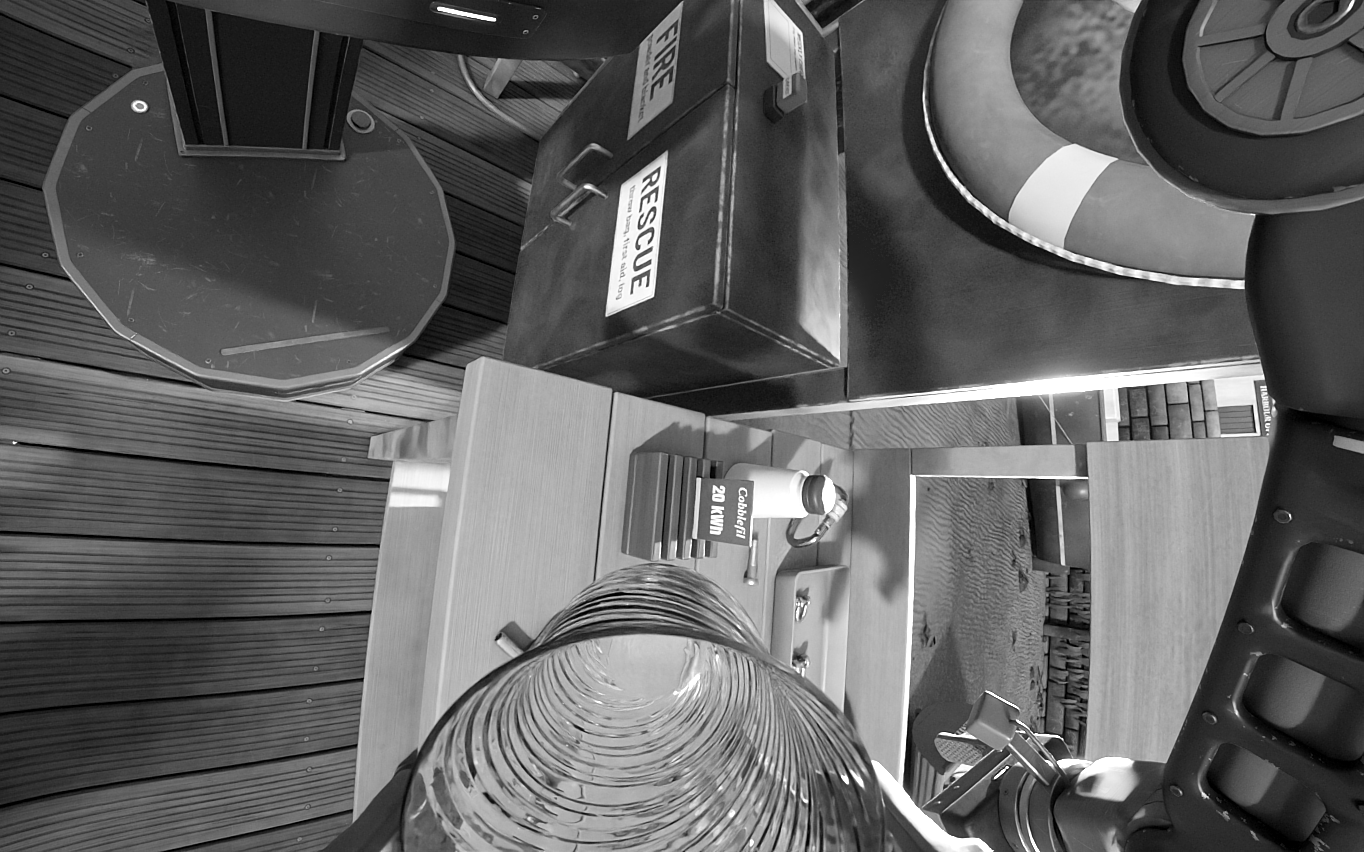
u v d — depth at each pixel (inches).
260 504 32.28
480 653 11.93
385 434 31.95
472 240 45.14
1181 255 13.65
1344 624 4.32
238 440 31.61
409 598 30.41
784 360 27.60
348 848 2.59
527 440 13.35
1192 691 14.18
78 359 25.35
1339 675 4.24
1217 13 3.64
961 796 11.10
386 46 39.84
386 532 29.80
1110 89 18.08
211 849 27.33
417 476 31.43
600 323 27.82
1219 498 14.70
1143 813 6.91
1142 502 16.59
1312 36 3.16
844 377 27.59
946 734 15.83
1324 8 3.07
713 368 30.69
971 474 22.40
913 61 26.25
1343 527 4.09
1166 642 15.13
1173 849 6.14
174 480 28.75
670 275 23.21
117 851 23.94
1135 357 16.64
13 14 22.99
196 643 28.69
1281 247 4.03
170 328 22.80
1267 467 4.89
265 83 20.77
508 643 12.13
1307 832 4.93
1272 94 3.50
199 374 23.72
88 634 24.62
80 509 25.01
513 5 9.32
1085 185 15.65
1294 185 3.66
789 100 23.23
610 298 27.40
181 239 23.20
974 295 21.94
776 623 20.46
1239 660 5.24
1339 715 4.46
